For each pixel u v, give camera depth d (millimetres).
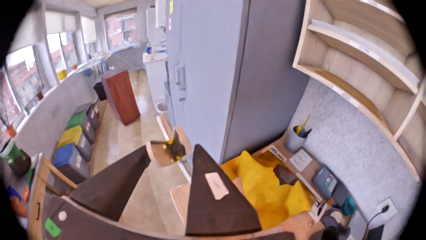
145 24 3038
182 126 921
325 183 349
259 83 295
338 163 371
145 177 1208
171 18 516
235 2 160
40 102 527
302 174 430
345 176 335
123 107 1599
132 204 955
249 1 152
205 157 106
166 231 828
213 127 412
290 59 292
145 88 2738
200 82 405
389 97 126
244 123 372
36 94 485
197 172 86
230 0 166
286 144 528
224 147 406
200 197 64
